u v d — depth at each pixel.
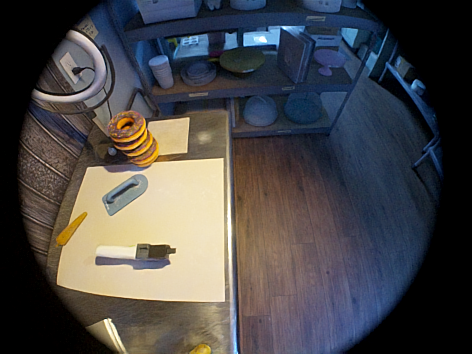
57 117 0.576
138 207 0.539
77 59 0.655
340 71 1.311
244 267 1.230
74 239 0.499
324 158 1.607
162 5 0.841
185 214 0.519
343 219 1.334
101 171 0.614
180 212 0.523
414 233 1.217
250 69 1.186
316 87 1.268
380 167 1.521
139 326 0.387
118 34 0.933
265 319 1.065
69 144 0.633
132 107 1.109
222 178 0.567
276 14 0.870
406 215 1.294
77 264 0.462
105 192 0.571
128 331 0.381
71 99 0.483
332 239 1.272
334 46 1.269
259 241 1.307
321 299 1.092
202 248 0.470
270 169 1.590
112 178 0.596
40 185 0.504
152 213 0.527
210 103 1.591
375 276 1.117
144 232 0.500
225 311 0.399
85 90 0.480
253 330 1.039
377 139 1.670
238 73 1.334
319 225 1.329
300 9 0.884
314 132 1.686
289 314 1.068
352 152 1.617
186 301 0.413
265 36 1.711
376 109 1.868
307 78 1.281
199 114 0.717
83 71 0.699
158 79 1.262
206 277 0.436
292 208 1.408
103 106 0.841
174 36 1.403
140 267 0.455
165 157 0.626
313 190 1.467
